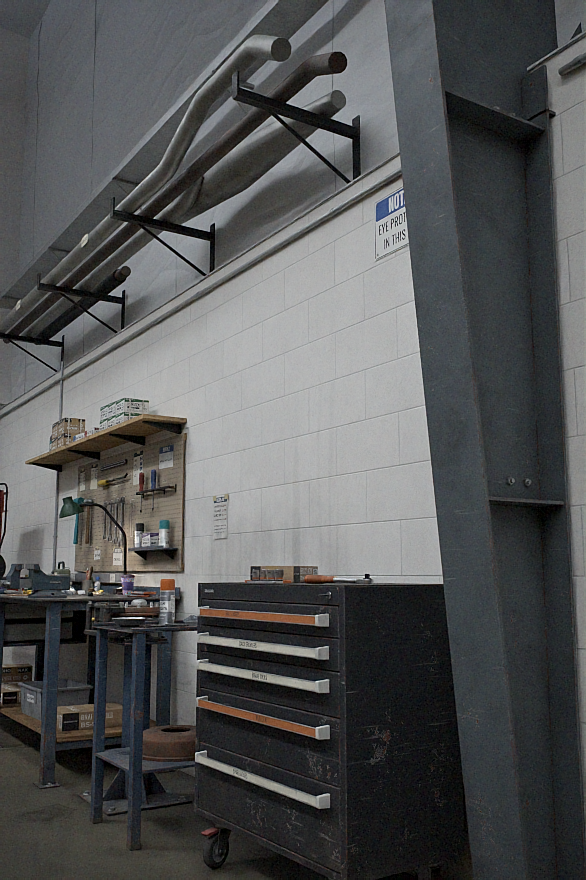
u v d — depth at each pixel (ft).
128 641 12.772
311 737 8.395
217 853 9.814
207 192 14.858
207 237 16.178
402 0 8.341
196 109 13.255
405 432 10.376
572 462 8.219
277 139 12.971
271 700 9.026
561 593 8.031
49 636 13.949
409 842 8.222
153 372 17.242
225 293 14.801
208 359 15.153
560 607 8.027
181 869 9.814
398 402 10.538
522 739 7.803
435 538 9.767
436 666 8.704
